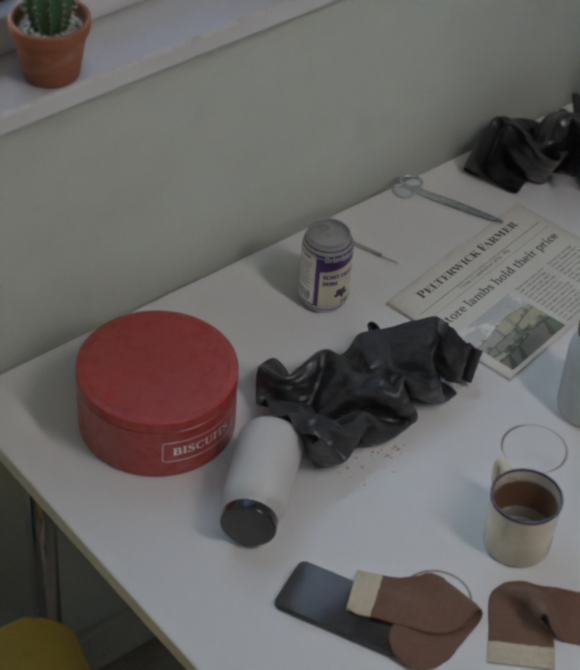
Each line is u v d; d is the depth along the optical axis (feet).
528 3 8.196
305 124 7.663
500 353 7.441
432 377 7.095
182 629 6.349
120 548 6.601
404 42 7.772
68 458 6.911
